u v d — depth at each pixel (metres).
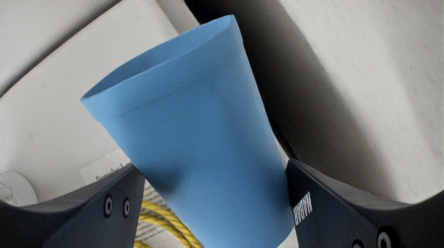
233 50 0.108
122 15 0.313
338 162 0.591
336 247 0.093
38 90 0.320
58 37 0.325
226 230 0.137
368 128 0.353
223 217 0.133
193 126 0.112
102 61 0.317
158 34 0.314
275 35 0.480
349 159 0.506
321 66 0.380
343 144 0.490
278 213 0.140
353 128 0.403
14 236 0.054
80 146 0.322
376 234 0.069
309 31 0.346
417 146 0.261
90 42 0.316
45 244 0.064
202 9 1.058
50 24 0.316
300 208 0.130
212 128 0.113
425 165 0.263
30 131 0.323
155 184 0.130
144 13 0.313
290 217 0.149
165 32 0.315
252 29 0.592
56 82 0.319
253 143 0.122
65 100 0.320
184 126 0.112
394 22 0.192
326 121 0.507
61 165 0.324
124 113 0.111
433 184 0.265
